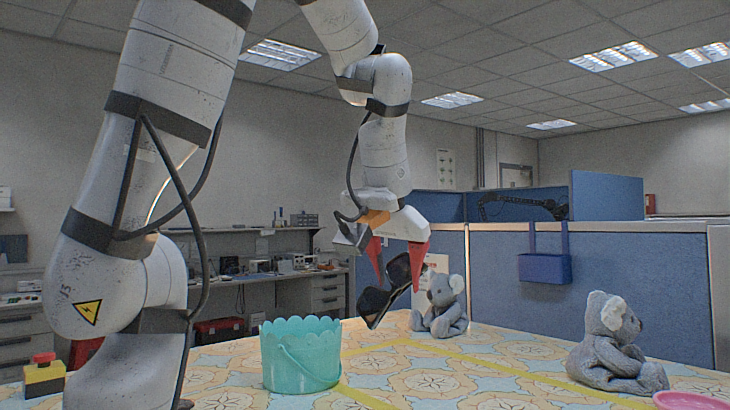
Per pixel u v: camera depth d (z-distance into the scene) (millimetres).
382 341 1379
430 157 6536
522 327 1671
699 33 3762
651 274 1369
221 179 4506
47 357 1018
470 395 951
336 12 537
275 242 4863
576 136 7955
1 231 3419
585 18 3412
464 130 7075
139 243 400
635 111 6432
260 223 4759
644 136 7186
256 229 4451
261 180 4786
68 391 416
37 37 3610
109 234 387
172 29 383
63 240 405
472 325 1573
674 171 6888
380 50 658
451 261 1913
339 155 5469
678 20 3503
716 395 954
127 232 391
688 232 1312
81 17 3289
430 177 6519
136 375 425
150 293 426
